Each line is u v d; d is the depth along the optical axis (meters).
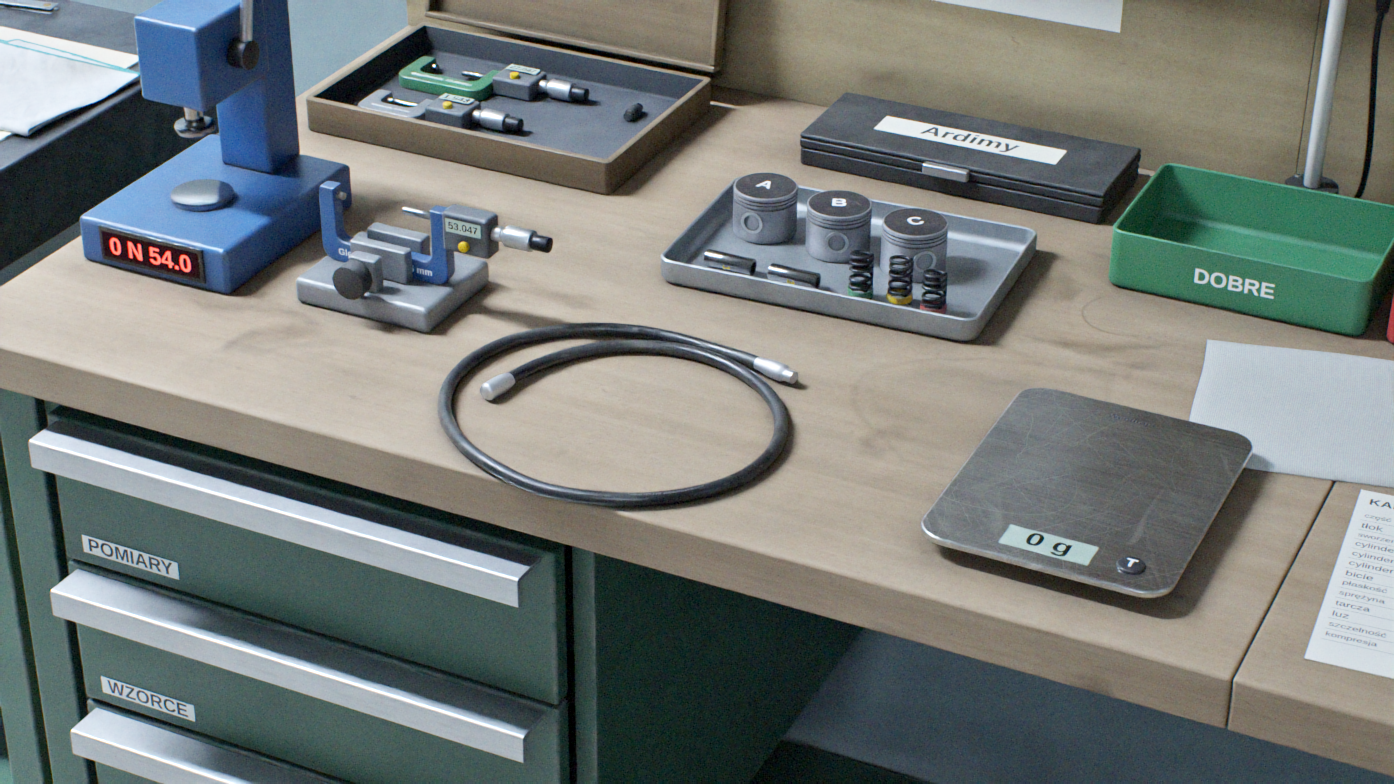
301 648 1.939
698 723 2.080
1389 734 1.532
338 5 2.546
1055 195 2.103
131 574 2.006
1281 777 2.467
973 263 2.034
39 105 2.289
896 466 1.775
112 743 2.061
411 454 1.789
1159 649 1.590
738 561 1.698
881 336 1.937
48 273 2.024
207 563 1.960
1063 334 1.940
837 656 2.374
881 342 1.929
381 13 2.527
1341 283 1.916
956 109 2.247
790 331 1.943
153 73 1.979
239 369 1.892
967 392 1.864
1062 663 1.616
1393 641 1.597
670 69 2.362
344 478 1.827
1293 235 2.066
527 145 2.159
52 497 2.031
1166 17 2.120
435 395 1.860
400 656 1.913
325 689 1.915
